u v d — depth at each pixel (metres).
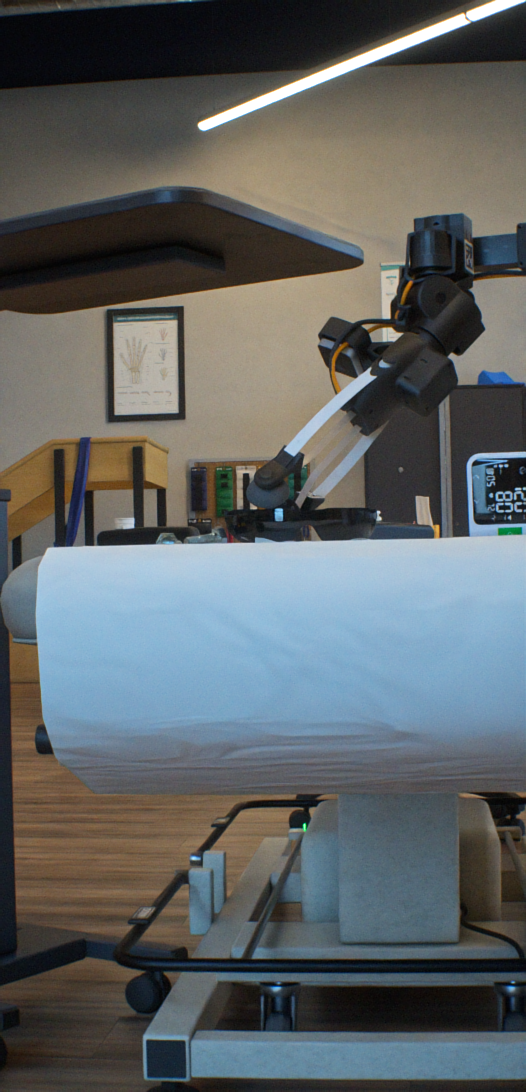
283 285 10.427
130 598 1.158
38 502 9.981
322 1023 1.863
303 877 2.010
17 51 10.684
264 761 1.210
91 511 9.958
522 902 2.554
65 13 10.649
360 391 1.407
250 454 10.430
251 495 1.377
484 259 1.501
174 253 1.667
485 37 10.300
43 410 10.603
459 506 9.793
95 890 2.743
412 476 9.832
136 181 10.562
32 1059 1.728
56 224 1.569
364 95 10.389
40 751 1.368
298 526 1.373
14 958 1.864
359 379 1.407
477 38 10.306
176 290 1.937
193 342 10.491
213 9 10.525
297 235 1.652
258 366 10.436
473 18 8.007
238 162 10.481
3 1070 1.686
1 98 10.690
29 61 10.672
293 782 1.290
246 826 3.471
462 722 1.147
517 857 2.278
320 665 1.144
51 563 1.178
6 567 1.910
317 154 10.419
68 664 1.166
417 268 1.444
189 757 1.202
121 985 2.066
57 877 2.873
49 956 1.916
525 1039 1.479
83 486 9.114
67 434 10.580
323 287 10.395
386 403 1.418
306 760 1.204
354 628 1.137
